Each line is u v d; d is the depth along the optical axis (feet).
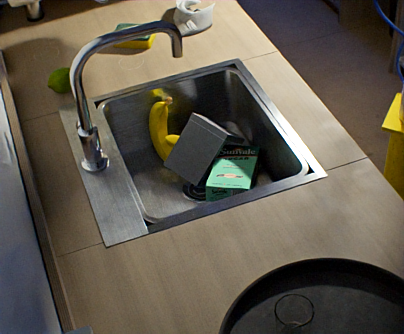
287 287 3.477
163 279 3.587
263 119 4.627
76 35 5.434
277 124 4.452
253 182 4.625
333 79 9.714
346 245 3.669
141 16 5.579
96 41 3.674
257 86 4.757
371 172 4.066
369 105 9.231
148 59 5.105
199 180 4.718
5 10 5.840
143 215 3.938
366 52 10.163
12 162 3.398
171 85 4.867
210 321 3.374
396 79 9.625
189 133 4.768
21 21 5.673
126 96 4.788
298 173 4.279
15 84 4.993
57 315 3.162
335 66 9.945
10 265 1.804
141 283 3.577
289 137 4.340
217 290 3.511
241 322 3.341
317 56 10.161
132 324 3.391
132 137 5.055
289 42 10.485
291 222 3.819
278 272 3.487
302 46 10.382
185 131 4.779
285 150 4.386
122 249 3.757
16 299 1.689
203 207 3.952
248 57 5.035
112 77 4.966
